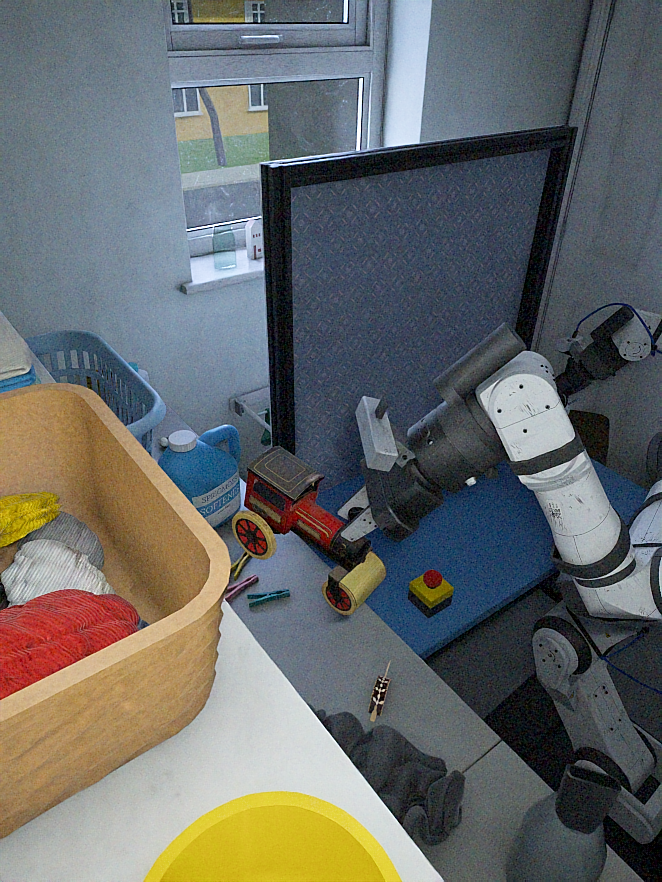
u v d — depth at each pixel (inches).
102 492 19.29
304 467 31.91
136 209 61.12
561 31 83.17
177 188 62.55
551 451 23.93
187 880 11.20
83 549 18.10
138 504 16.73
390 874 10.74
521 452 24.45
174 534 15.04
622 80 84.33
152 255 64.22
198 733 14.81
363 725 37.06
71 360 60.86
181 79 64.79
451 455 25.81
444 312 65.23
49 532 18.54
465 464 25.88
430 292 62.59
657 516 30.53
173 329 69.56
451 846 31.84
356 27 74.50
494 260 65.99
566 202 96.16
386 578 57.29
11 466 19.36
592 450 91.50
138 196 60.66
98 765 13.38
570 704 58.70
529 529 62.92
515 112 85.02
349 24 74.37
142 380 52.33
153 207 62.01
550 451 23.96
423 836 30.62
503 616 89.07
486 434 25.44
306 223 50.41
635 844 59.00
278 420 56.93
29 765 11.71
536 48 81.96
